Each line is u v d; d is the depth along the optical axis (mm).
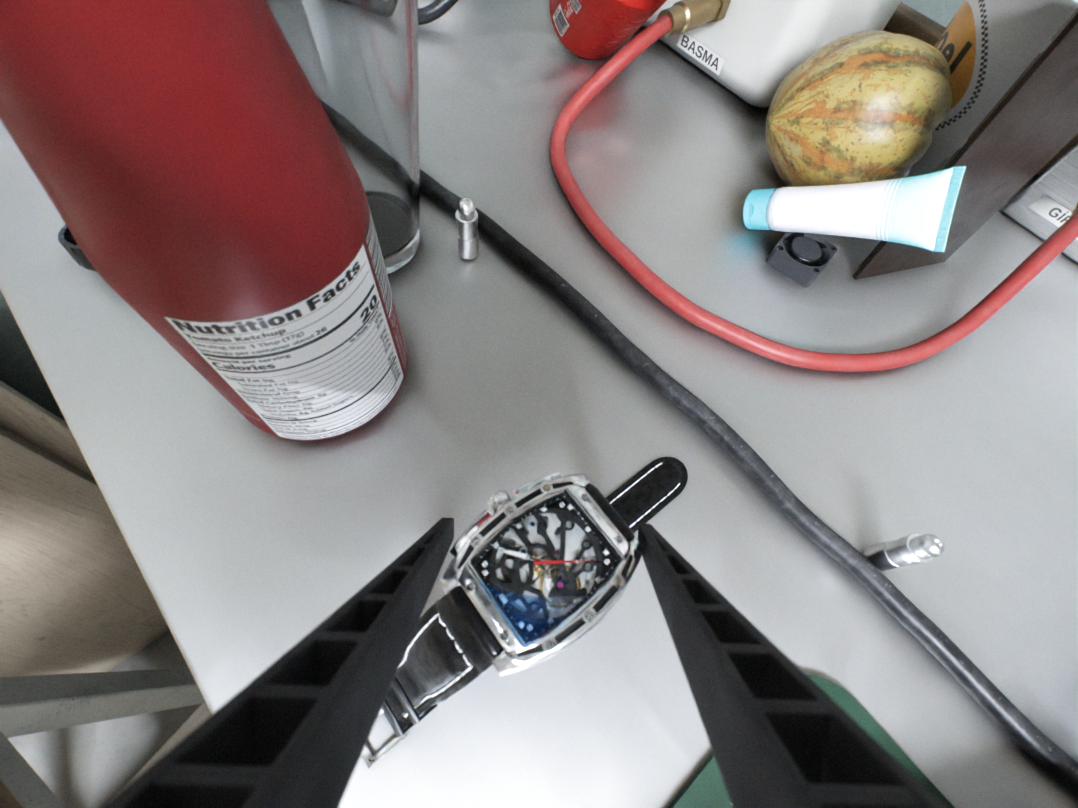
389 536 210
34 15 85
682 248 304
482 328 262
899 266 311
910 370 281
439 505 218
